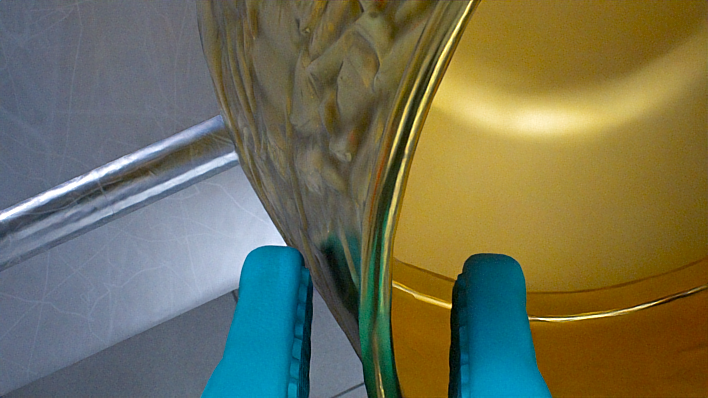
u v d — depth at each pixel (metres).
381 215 0.135
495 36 0.256
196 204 0.363
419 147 0.255
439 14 0.126
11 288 0.352
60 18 0.344
